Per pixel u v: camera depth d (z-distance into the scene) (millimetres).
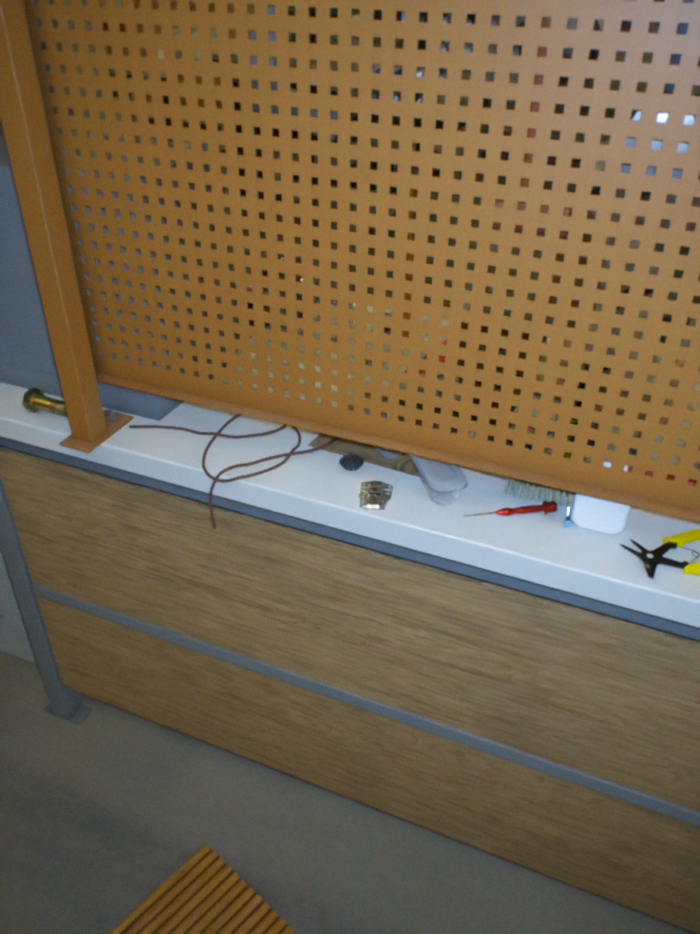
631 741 1209
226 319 1103
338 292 1010
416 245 935
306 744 1565
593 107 785
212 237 1042
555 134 6775
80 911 1528
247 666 1496
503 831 1459
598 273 868
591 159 811
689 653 1078
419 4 798
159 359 1193
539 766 1316
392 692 1374
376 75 851
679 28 744
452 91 829
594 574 1024
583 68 771
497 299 930
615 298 875
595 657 1149
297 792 1746
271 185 968
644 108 768
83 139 1041
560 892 1569
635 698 1160
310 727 1528
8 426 1343
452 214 898
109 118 1009
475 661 1252
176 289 1110
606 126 790
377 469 1220
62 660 1775
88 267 1153
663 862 1327
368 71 852
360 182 921
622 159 800
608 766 1258
